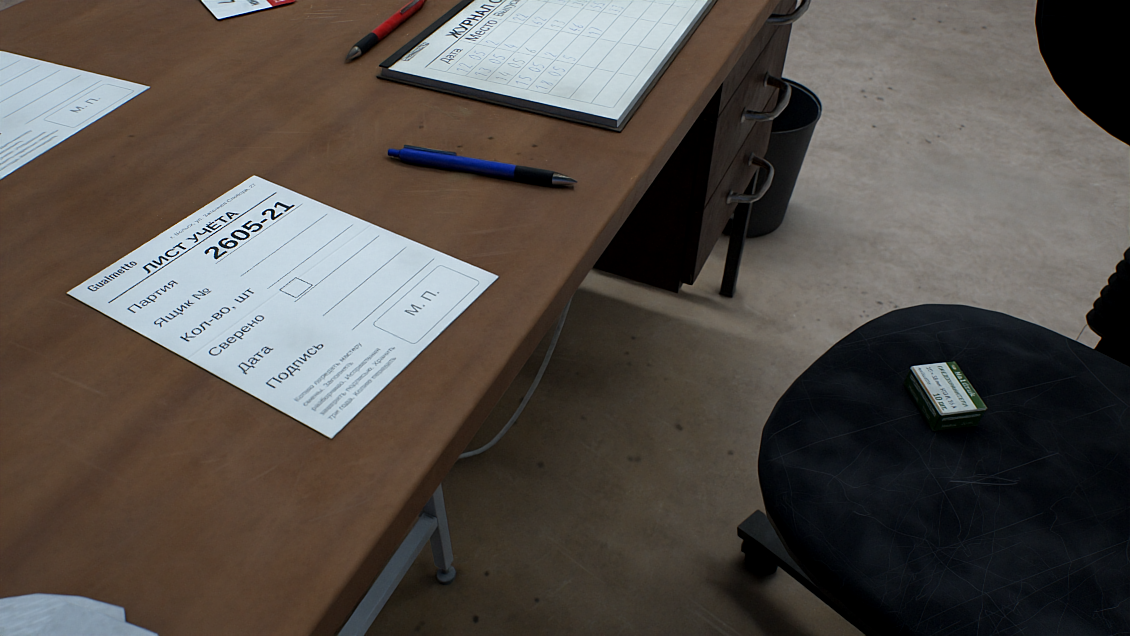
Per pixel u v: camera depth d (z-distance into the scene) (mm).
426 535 1044
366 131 630
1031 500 724
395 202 563
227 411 428
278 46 733
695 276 1132
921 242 1755
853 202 1859
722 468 1324
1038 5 752
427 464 405
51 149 608
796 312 1593
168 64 707
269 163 597
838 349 868
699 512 1264
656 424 1389
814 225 1796
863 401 807
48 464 403
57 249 523
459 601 1156
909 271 1685
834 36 2479
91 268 510
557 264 516
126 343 463
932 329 882
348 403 431
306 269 509
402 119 643
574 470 1319
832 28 2520
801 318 1581
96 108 650
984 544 692
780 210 1733
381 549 382
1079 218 1820
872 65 2344
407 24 768
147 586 356
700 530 1241
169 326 472
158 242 528
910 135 2070
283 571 362
